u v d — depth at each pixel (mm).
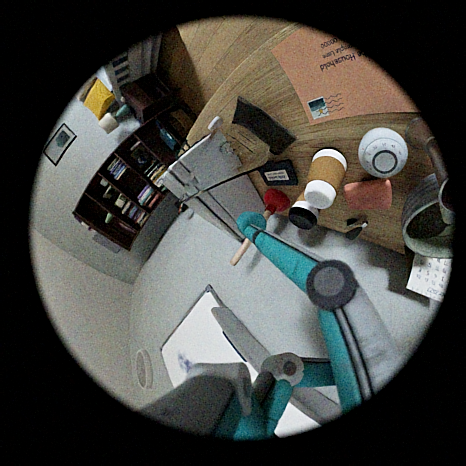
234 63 306
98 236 672
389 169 50
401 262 119
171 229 1290
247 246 324
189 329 349
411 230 61
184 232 959
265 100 118
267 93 104
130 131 716
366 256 200
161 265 886
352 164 120
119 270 1074
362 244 222
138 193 1070
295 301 258
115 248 841
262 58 52
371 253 193
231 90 120
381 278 146
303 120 118
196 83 529
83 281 510
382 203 102
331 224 280
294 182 242
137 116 599
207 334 304
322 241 309
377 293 136
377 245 189
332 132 105
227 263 479
